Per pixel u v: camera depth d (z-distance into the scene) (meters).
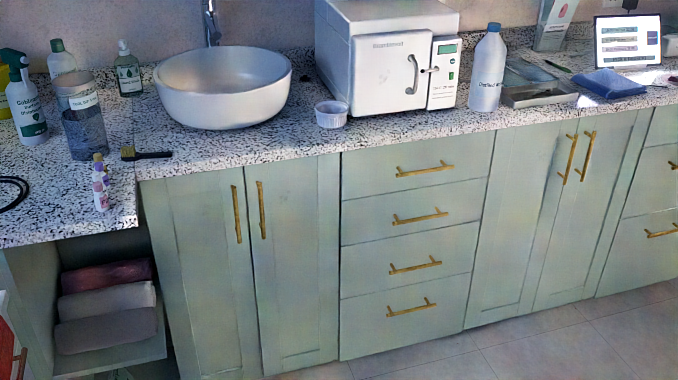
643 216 2.008
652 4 2.218
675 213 2.056
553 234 1.911
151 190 1.390
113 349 1.417
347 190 1.564
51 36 1.642
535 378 1.933
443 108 1.601
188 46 1.776
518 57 1.988
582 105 1.659
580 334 2.099
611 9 2.173
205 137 1.475
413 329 1.945
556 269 2.024
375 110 1.533
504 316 2.060
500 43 1.521
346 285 1.746
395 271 1.719
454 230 1.763
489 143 1.628
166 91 1.420
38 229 1.143
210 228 1.506
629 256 2.103
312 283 1.712
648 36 1.894
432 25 1.492
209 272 1.578
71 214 1.187
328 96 1.695
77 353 1.404
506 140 1.641
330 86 1.677
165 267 1.517
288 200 1.533
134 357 1.397
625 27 1.875
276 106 1.492
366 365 1.978
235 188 1.407
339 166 1.517
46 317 1.383
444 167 1.569
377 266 1.744
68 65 1.518
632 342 2.066
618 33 1.873
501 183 1.721
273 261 1.614
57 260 1.594
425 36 1.464
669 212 2.042
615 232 2.008
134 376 1.819
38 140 1.433
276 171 1.467
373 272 1.752
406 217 1.677
